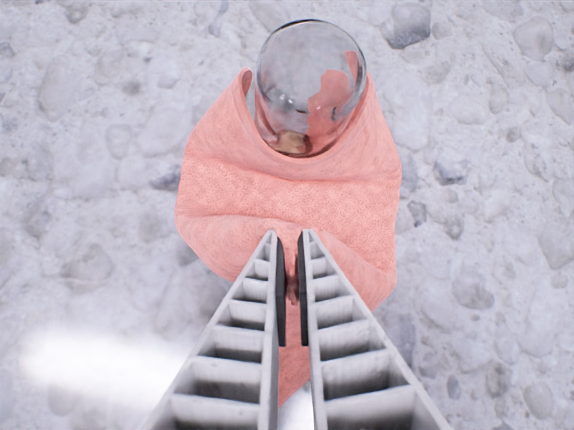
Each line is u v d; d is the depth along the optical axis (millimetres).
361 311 100
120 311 224
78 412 212
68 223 230
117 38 255
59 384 213
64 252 227
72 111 243
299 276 116
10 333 216
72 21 255
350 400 77
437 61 275
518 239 255
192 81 254
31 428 208
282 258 125
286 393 204
